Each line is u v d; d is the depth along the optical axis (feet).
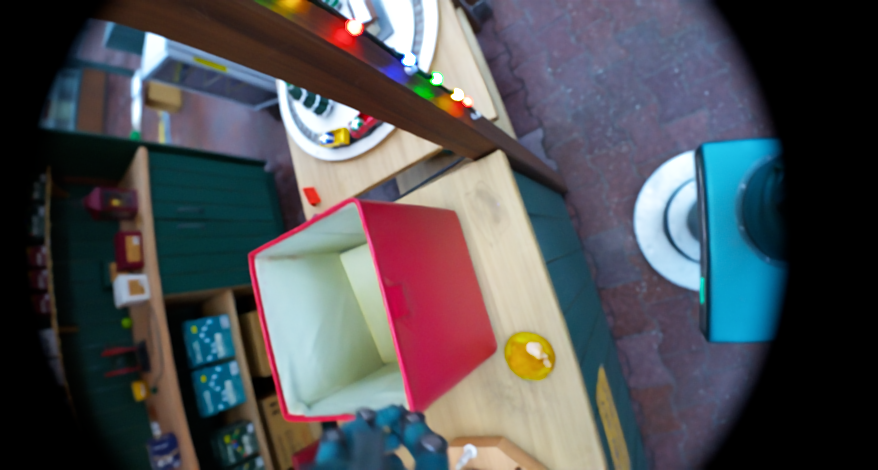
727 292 1.462
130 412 5.274
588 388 2.149
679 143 3.576
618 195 3.976
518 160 2.357
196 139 10.564
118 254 5.062
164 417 4.960
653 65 3.700
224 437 5.276
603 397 2.424
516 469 1.732
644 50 3.746
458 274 1.848
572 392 1.731
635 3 3.759
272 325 1.801
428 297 1.528
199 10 0.643
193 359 5.396
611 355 3.355
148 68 5.824
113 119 18.036
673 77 3.578
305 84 0.992
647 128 3.771
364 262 2.304
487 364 2.012
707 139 3.404
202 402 5.250
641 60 3.773
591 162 4.149
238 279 6.227
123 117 16.517
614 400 2.782
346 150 3.060
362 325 2.331
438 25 2.531
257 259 1.858
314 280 2.124
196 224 5.912
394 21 2.750
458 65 2.478
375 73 1.043
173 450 4.584
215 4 0.644
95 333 5.278
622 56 3.895
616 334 3.975
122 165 5.960
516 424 1.903
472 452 1.885
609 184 4.033
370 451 0.441
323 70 0.956
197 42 0.720
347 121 3.054
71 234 5.426
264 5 0.705
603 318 3.677
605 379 2.690
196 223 5.918
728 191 1.462
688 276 3.416
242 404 5.950
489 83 4.171
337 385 1.993
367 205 1.401
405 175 4.908
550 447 1.786
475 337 1.769
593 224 4.142
